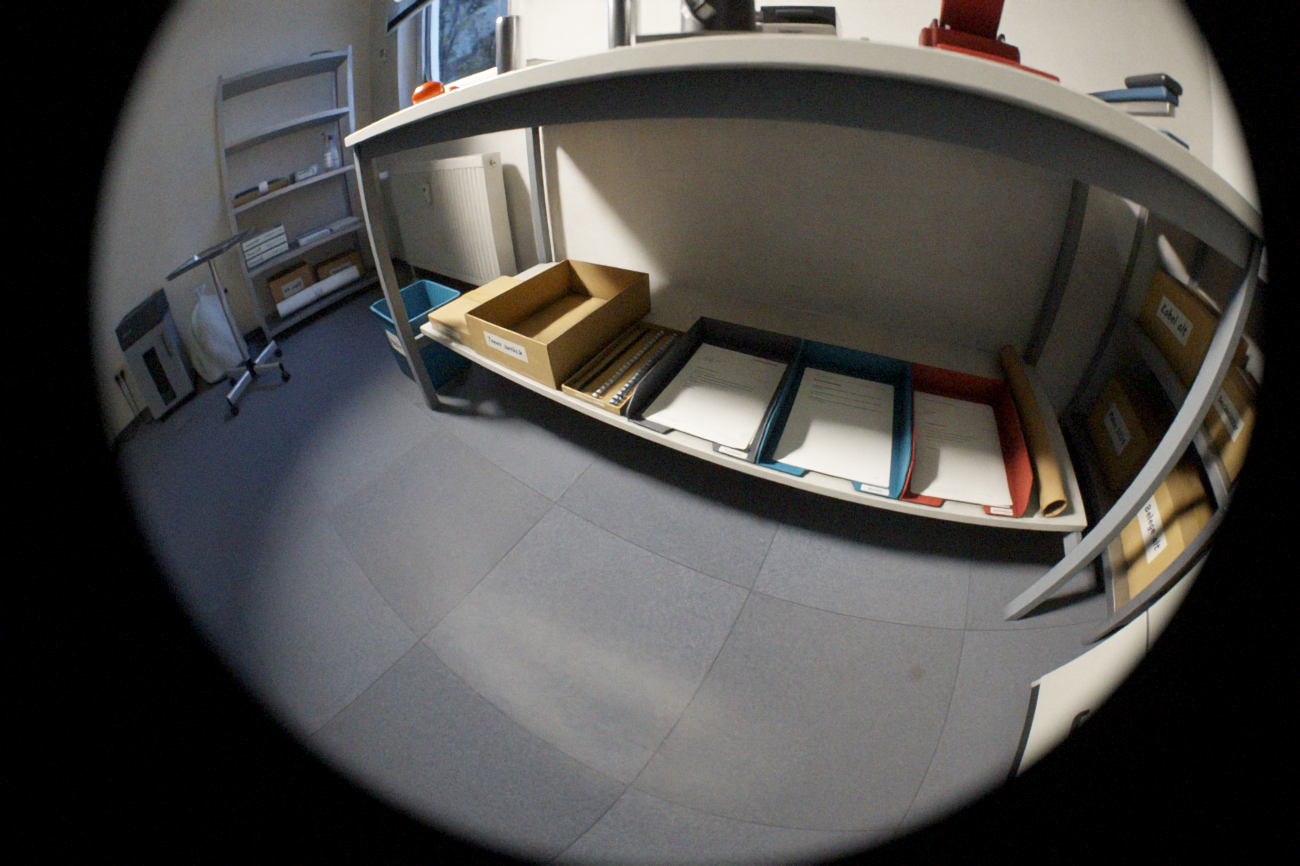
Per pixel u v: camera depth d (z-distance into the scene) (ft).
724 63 0.985
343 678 0.888
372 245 2.811
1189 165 0.310
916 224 2.963
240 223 4.015
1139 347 1.549
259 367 3.433
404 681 1.116
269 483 2.158
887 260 3.218
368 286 6.805
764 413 2.420
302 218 5.416
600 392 2.614
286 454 2.589
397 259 7.774
